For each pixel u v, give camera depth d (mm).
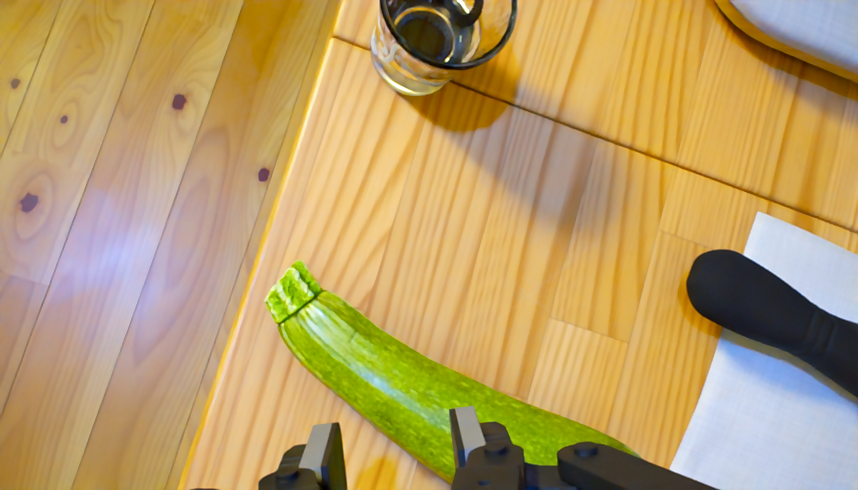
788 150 402
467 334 357
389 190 355
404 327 351
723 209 391
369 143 355
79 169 1133
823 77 411
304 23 1224
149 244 1144
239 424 332
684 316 381
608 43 385
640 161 384
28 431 1088
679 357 379
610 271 375
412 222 356
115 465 1108
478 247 362
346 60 356
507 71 373
